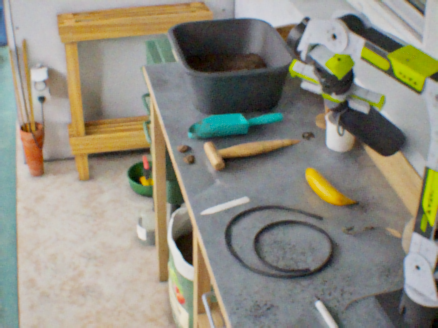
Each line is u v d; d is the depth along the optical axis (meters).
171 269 2.310
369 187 1.624
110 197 3.039
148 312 2.465
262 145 1.725
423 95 1.063
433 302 1.185
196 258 1.681
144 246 2.769
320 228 1.489
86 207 2.979
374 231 1.489
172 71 2.124
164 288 2.569
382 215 1.535
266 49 2.070
